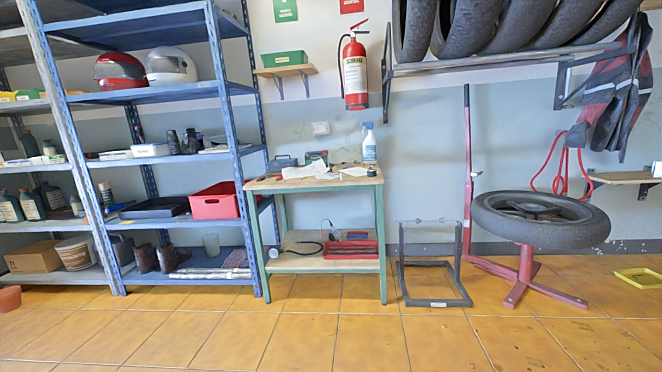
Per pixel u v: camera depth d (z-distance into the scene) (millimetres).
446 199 1713
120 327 1382
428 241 1799
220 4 1577
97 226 1552
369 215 1802
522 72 1484
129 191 1973
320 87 1630
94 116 1853
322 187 1269
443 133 1614
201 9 1251
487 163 1628
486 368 1010
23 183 2011
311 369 1063
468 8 956
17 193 1974
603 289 1376
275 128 1726
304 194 1818
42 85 1840
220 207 1459
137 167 1915
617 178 1424
